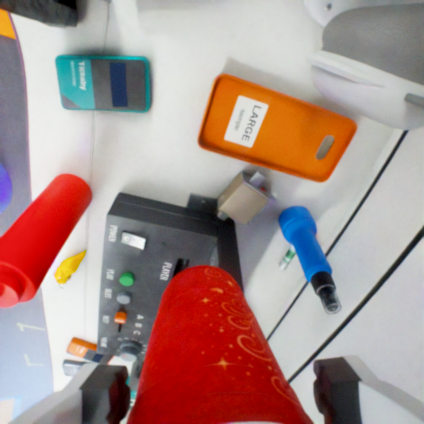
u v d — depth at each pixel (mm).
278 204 378
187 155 335
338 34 129
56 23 213
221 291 141
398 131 316
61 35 259
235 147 318
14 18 254
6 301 223
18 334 2100
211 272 161
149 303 406
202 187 360
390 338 263
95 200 366
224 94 286
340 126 308
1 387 2510
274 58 279
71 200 312
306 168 336
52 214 279
